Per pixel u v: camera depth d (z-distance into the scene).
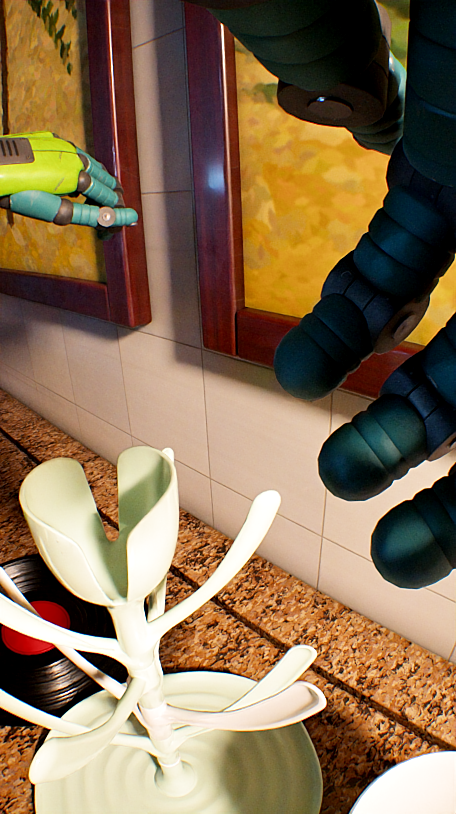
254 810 0.358
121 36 0.502
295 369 0.084
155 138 0.557
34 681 0.498
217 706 0.468
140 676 0.292
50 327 0.951
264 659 0.530
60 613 0.598
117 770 0.397
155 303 0.672
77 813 0.353
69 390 0.982
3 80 0.742
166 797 0.372
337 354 0.082
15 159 0.317
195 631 0.574
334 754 0.411
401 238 0.071
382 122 0.070
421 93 0.052
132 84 0.539
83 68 0.572
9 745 0.420
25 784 0.381
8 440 1.049
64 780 0.382
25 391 1.189
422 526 0.065
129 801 0.366
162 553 0.228
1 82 0.750
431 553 0.064
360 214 0.388
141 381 0.767
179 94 0.503
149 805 0.364
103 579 0.261
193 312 0.621
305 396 0.087
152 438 0.803
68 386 0.979
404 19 0.289
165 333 0.679
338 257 0.419
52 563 0.218
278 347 0.088
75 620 0.588
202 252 0.514
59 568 0.217
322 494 0.567
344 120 0.070
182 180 0.551
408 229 0.071
